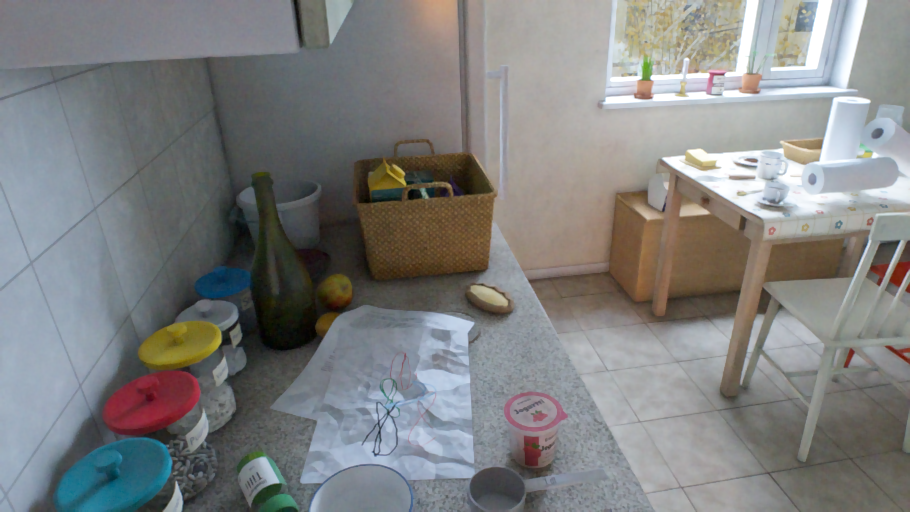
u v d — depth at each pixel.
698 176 2.153
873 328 1.717
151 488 0.514
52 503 0.539
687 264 2.717
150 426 0.589
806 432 1.794
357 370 0.864
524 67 2.528
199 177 1.086
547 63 2.537
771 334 2.488
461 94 1.338
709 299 2.773
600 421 0.757
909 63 2.829
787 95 2.745
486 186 1.150
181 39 0.318
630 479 0.667
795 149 2.266
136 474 0.530
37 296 0.549
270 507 0.595
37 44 0.307
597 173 2.807
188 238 0.995
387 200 1.074
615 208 2.892
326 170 1.350
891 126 1.840
